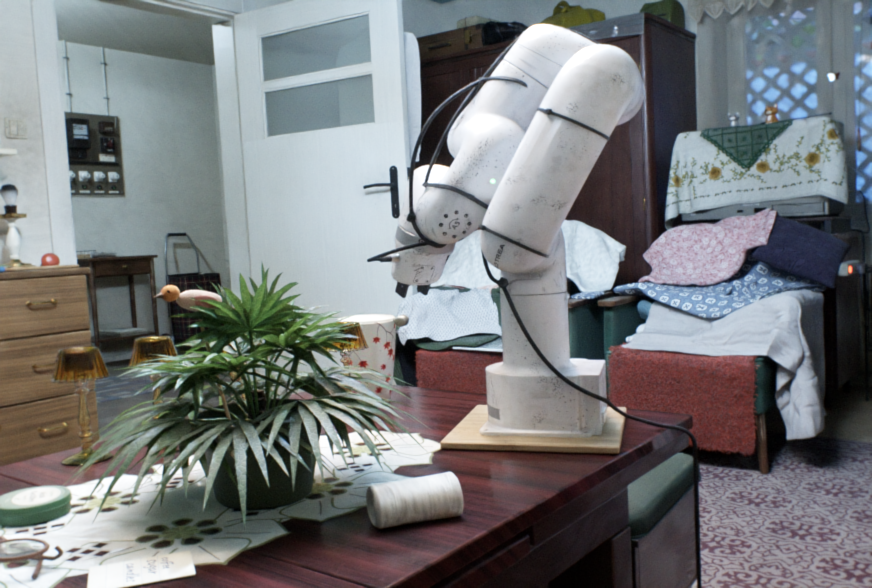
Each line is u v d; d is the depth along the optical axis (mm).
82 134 5542
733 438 2557
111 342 5807
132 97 5933
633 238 3806
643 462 936
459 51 4414
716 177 3533
